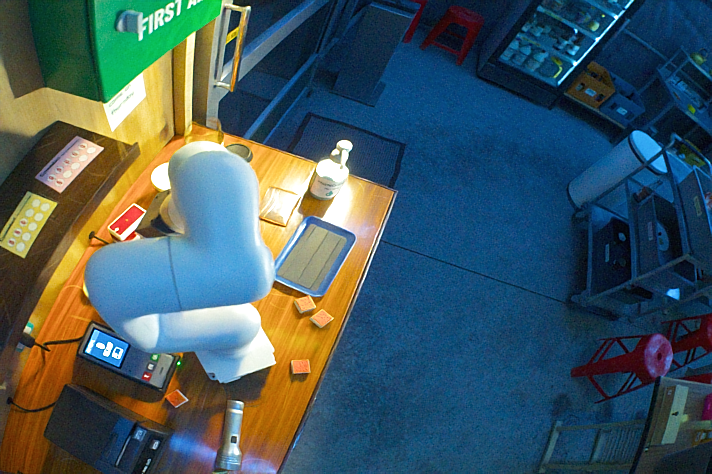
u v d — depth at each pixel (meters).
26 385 0.571
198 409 0.666
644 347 1.518
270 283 0.367
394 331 1.778
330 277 0.865
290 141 2.175
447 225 2.140
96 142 0.479
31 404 0.553
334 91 2.436
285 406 0.712
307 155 2.145
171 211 0.581
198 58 0.817
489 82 2.970
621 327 2.092
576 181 2.468
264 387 0.722
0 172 0.399
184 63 0.733
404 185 2.204
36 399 0.564
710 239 1.214
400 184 2.201
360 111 2.419
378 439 1.499
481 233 2.169
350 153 2.220
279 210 0.920
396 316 1.817
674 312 2.286
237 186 0.353
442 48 2.892
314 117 2.290
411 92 2.637
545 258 2.197
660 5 2.060
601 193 2.269
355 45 2.081
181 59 0.724
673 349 1.894
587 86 2.679
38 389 0.578
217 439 0.642
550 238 2.284
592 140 2.980
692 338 1.784
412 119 2.493
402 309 1.841
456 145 2.470
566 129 2.936
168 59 0.709
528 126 2.794
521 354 1.855
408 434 1.536
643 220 1.737
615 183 2.150
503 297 1.999
